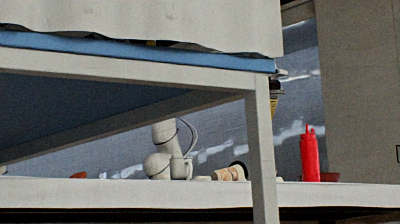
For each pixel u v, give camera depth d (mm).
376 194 4195
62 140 2392
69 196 3313
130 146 9214
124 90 1983
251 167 1886
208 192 3664
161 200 3534
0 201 3161
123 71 1717
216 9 1829
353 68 6326
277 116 7797
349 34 6366
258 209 1865
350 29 6362
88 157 9717
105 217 4047
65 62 1652
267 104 1899
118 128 2220
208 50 7427
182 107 2052
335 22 6462
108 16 1684
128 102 2104
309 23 6896
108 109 2166
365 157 6214
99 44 1685
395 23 6093
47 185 3271
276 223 1864
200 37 1773
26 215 3837
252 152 1886
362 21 6291
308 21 6843
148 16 1718
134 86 1952
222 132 8270
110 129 2243
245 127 8064
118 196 3428
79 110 2155
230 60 1849
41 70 1623
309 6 6675
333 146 6417
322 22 6547
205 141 8425
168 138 4727
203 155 8435
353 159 6286
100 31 1652
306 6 6695
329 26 6499
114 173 9380
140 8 1714
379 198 4201
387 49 6129
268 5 1910
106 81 1730
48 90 1936
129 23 1700
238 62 1860
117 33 1690
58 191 3290
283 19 6852
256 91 1888
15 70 1606
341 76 6398
